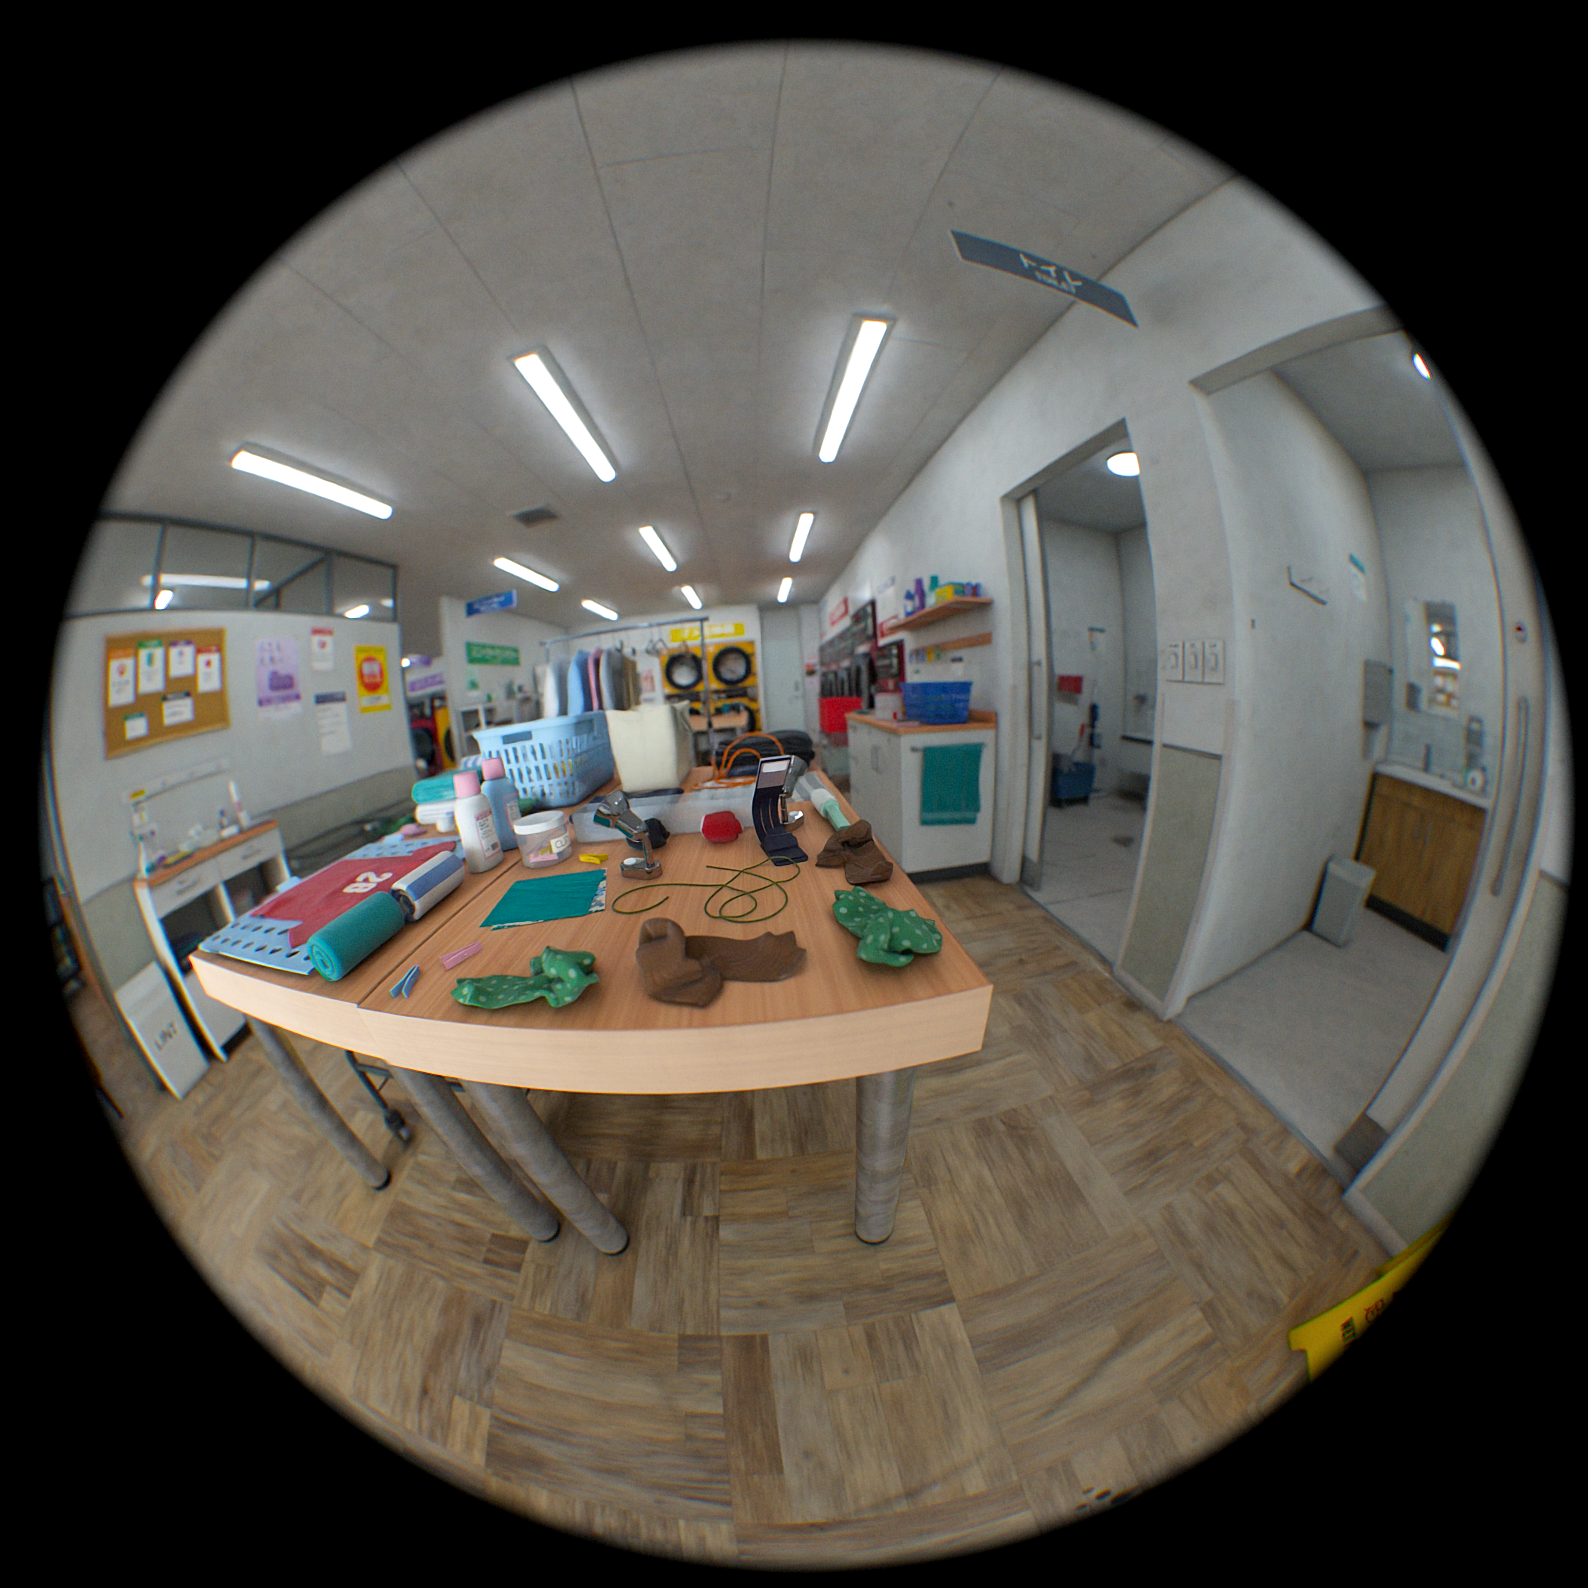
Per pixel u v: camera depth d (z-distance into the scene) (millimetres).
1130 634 3402
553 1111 976
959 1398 262
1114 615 3426
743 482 2602
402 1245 413
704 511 3042
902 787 2193
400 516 1725
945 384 1481
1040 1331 360
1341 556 790
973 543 2062
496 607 3526
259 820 1154
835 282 852
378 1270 307
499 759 871
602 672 2259
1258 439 653
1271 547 760
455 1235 511
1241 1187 454
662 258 650
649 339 1066
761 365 1355
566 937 531
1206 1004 1085
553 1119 948
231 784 1011
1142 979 1210
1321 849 1130
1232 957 1150
